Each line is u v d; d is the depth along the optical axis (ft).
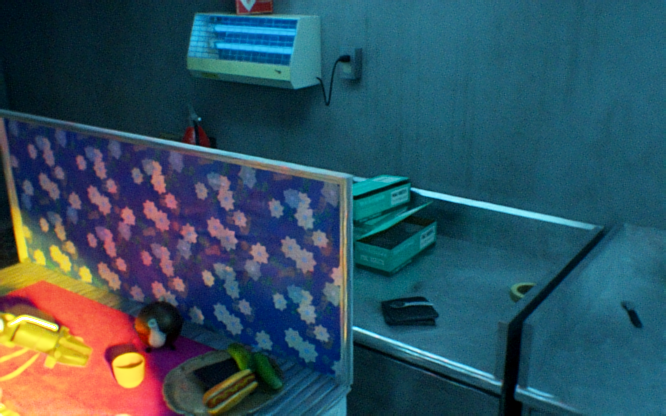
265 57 9.207
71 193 7.416
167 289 6.929
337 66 8.588
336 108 8.780
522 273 7.212
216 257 6.362
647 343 5.760
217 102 10.052
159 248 6.812
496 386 5.364
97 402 5.618
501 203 7.760
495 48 7.295
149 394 5.718
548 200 7.414
